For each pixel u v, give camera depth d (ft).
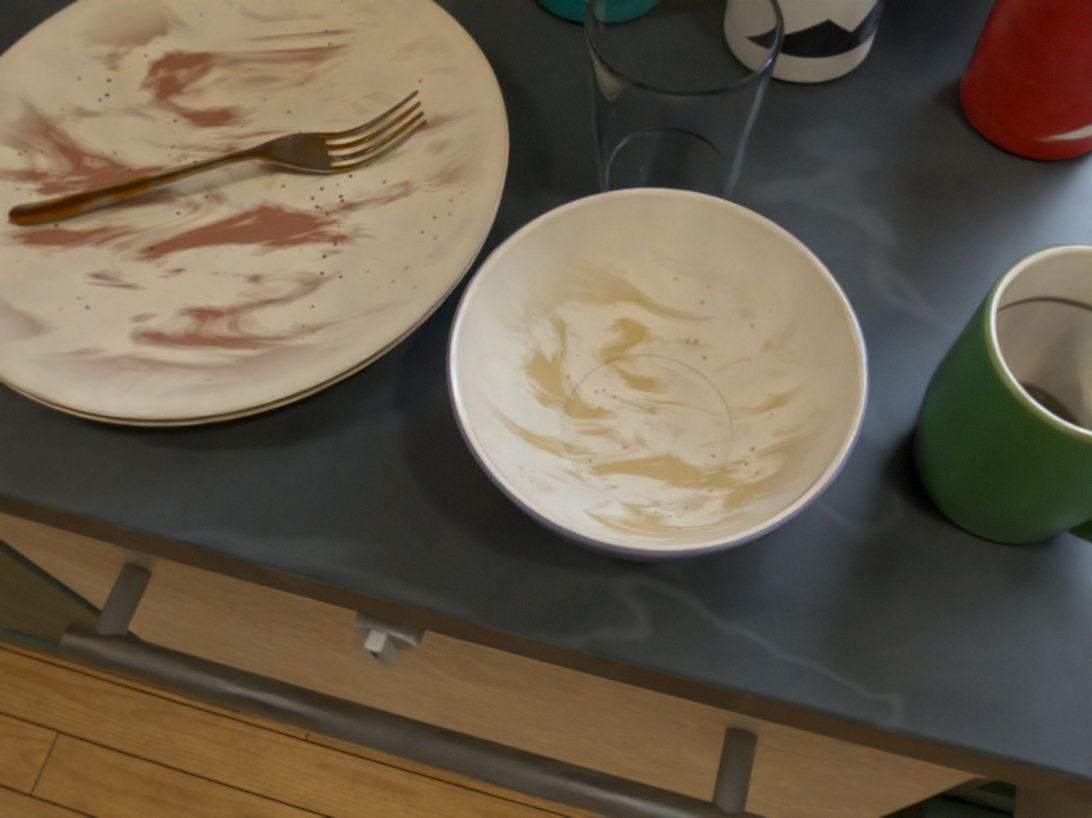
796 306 1.305
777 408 1.326
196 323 1.451
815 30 1.570
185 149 1.608
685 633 1.274
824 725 1.265
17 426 1.435
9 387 1.464
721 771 1.771
